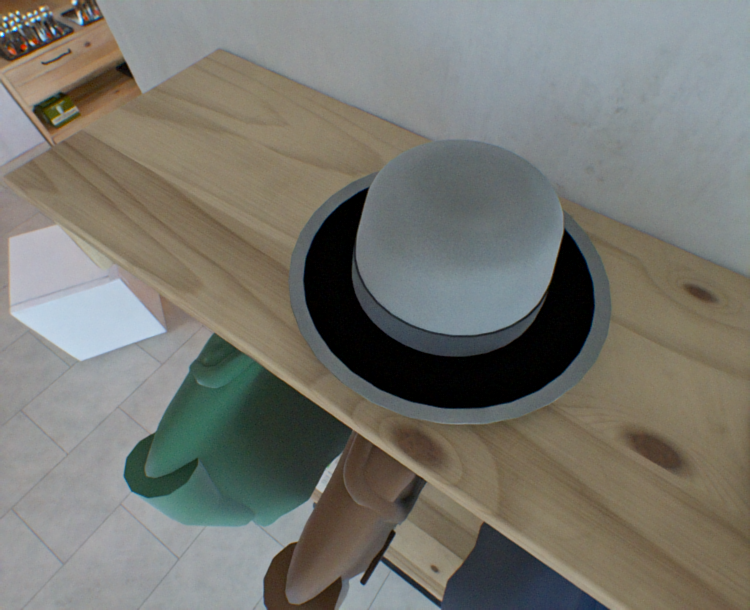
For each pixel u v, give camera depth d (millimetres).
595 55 337
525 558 650
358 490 484
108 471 1968
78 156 468
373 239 296
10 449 2015
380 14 417
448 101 444
